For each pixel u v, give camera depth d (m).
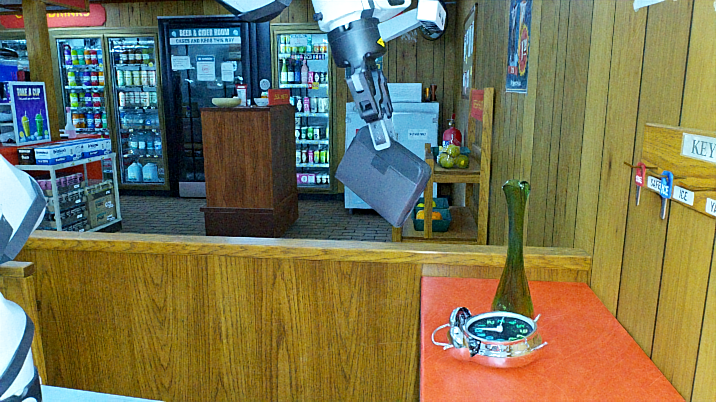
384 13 0.728
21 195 0.602
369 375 1.168
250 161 4.382
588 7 1.094
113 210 4.834
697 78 0.653
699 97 0.647
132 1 5.998
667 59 0.734
